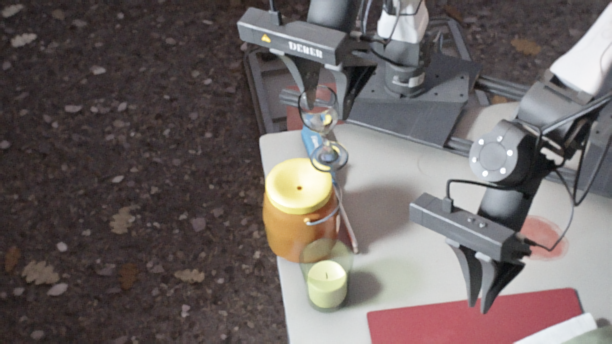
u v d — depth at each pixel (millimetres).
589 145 1778
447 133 1805
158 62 3164
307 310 1631
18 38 3244
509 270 1409
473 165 1324
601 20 1375
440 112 1835
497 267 1376
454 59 1912
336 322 1616
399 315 1615
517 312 1611
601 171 1743
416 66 1762
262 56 3107
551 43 3159
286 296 1648
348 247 1701
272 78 3096
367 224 1727
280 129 2914
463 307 1620
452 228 1313
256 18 1290
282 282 1664
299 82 1393
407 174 1788
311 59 1270
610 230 1704
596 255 1675
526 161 1326
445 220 1315
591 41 1369
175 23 3267
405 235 1711
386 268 1673
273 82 3086
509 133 1308
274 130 2969
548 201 1744
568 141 1351
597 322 1602
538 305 1618
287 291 1653
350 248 1699
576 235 1700
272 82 3086
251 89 3063
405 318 1611
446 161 1803
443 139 1797
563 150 1334
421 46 1744
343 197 1763
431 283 1654
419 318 1611
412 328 1600
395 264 1678
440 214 1322
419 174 1787
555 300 1622
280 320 2603
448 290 1645
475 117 1862
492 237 1285
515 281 1651
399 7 1328
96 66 3161
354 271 1672
